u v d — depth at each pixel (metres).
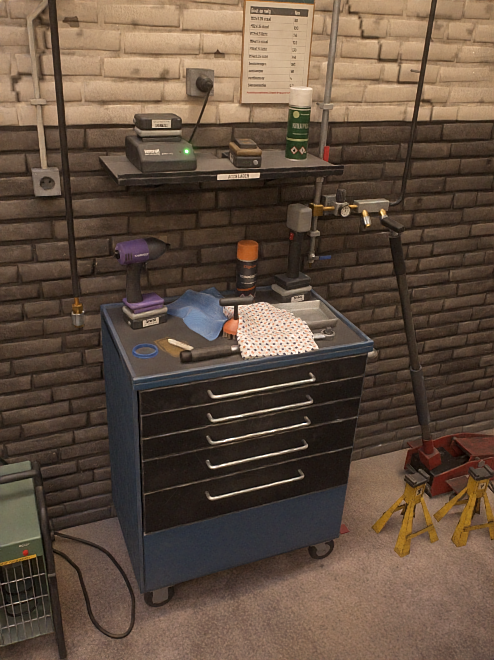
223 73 1.785
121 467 1.941
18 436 2.059
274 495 1.916
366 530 2.383
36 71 1.587
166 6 1.653
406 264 2.357
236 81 1.811
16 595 1.938
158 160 1.584
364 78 1.956
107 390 2.009
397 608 2.075
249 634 1.961
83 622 1.969
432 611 2.071
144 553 1.827
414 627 2.013
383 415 2.684
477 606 2.098
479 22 2.022
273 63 1.820
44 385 2.013
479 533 2.398
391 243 1.993
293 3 1.765
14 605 1.874
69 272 1.875
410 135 2.037
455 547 2.328
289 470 1.892
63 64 1.620
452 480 2.527
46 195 1.705
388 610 2.066
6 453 2.075
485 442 2.699
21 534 1.668
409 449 2.639
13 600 1.921
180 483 1.750
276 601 2.076
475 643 1.973
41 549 1.683
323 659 1.898
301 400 1.782
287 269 1.996
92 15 1.595
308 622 2.010
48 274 1.853
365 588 2.141
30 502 1.775
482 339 2.707
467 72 2.085
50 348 1.963
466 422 2.922
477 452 2.606
